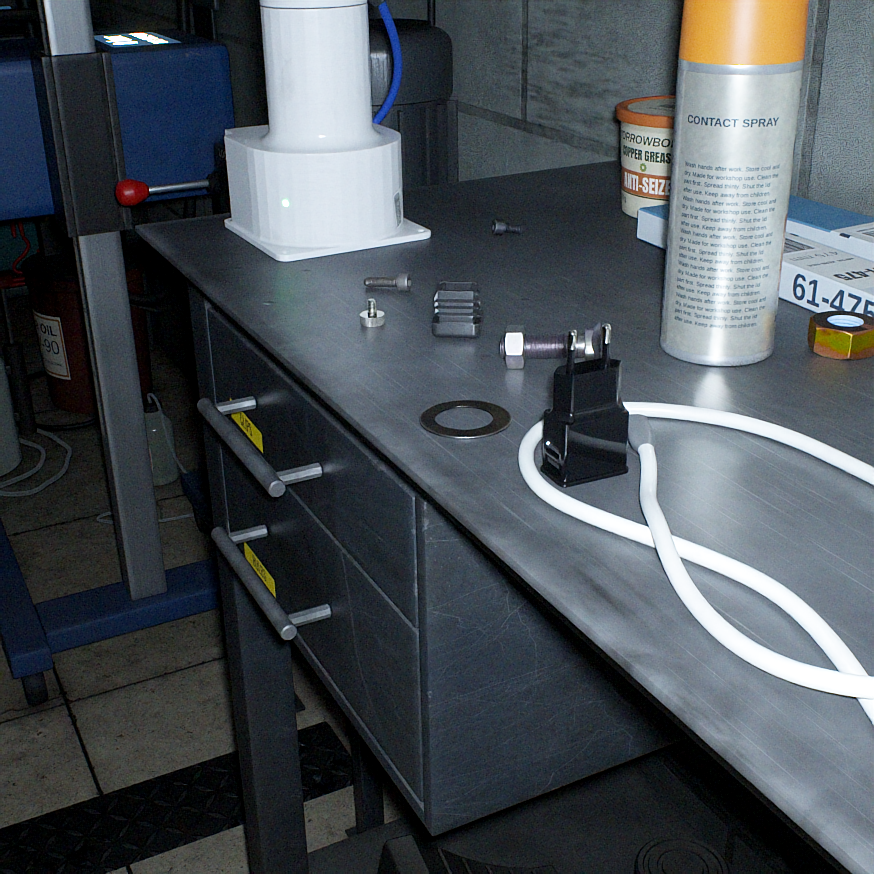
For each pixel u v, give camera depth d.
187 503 2.460
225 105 1.764
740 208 0.637
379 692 0.773
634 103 0.986
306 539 0.847
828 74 0.942
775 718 0.391
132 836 1.590
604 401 0.539
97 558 2.264
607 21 1.184
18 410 2.616
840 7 0.918
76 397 2.877
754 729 0.387
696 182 0.641
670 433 0.595
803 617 0.434
